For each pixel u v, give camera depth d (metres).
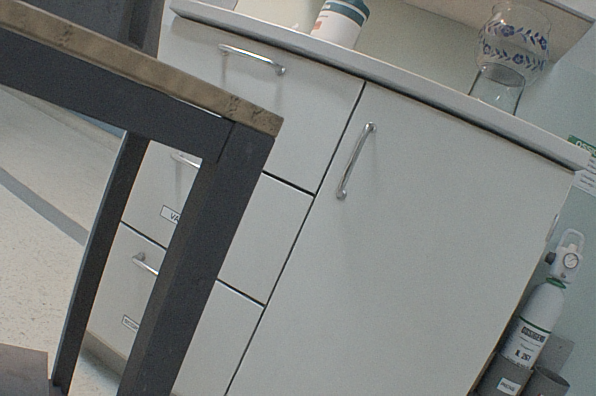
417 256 0.707
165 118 0.258
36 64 0.209
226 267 0.802
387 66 0.702
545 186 0.650
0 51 0.197
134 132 0.251
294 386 0.761
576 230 1.112
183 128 0.266
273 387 0.772
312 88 0.763
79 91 0.227
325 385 0.745
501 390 1.002
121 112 0.243
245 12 1.411
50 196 1.932
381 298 0.722
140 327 0.321
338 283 0.743
